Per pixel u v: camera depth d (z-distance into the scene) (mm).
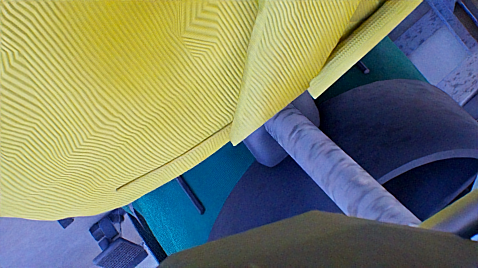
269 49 273
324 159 580
